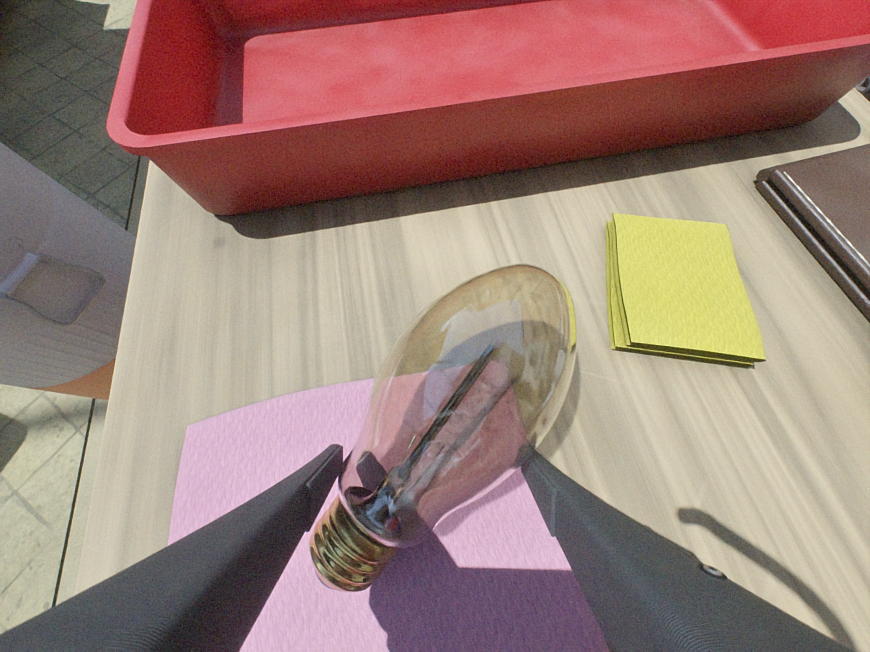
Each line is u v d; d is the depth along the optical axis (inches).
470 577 4.45
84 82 51.04
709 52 8.62
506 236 6.59
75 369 19.51
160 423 5.24
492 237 6.58
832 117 7.84
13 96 49.82
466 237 6.58
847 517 4.72
